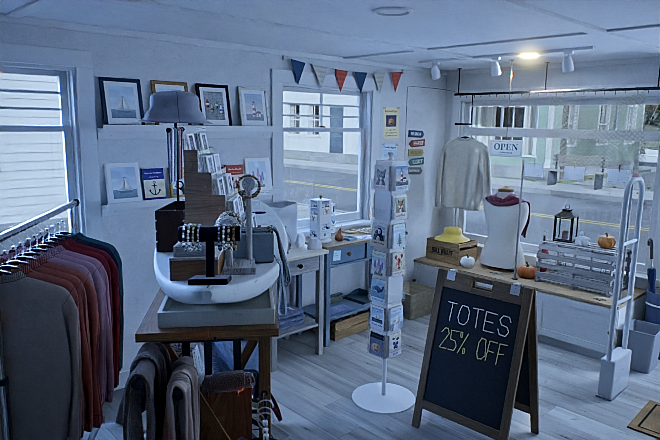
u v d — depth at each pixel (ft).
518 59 14.743
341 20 9.545
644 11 8.418
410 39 11.561
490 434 9.436
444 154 17.677
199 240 4.767
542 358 13.658
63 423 6.616
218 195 6.323
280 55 13.520
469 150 16.959
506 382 9.376
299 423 10.535
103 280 7.813
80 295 6.911
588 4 7.997
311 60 14.208
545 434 10.291
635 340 12.902
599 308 13.349
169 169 7.069
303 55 13.925
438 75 15.080
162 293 6.755
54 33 10.025
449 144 17.471
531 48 12.618
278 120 13.671
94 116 10.644
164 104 6.967
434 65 15.085
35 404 6.525
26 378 6.464
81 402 6.702
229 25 10.217
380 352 11.097
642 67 14.030
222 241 4.727
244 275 5.360
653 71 13.861
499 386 9.450
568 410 11.174
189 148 6.299
